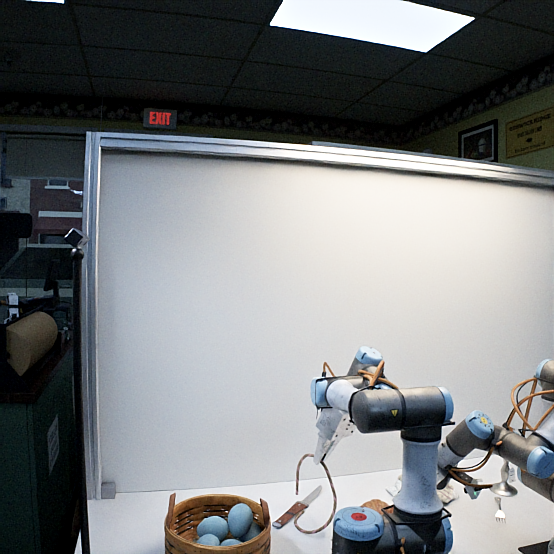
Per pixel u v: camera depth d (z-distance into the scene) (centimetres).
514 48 309.0
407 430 82.0
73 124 432.5
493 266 161.1
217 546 92.1
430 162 149.4
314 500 133.3
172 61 357.4
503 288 162.5
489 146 378.3
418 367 155.2
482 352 161.2
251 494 136.4
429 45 313.0
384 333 151.7
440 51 324.1
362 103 448.2
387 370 152.4
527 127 337.0
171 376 136.1
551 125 314.6
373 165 145.9
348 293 148.2
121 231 131.5
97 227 127.1
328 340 147.2
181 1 267.4
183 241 135.7
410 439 81.5
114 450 132.8
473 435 97.8
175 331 136.0
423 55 331.5
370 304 150.1
